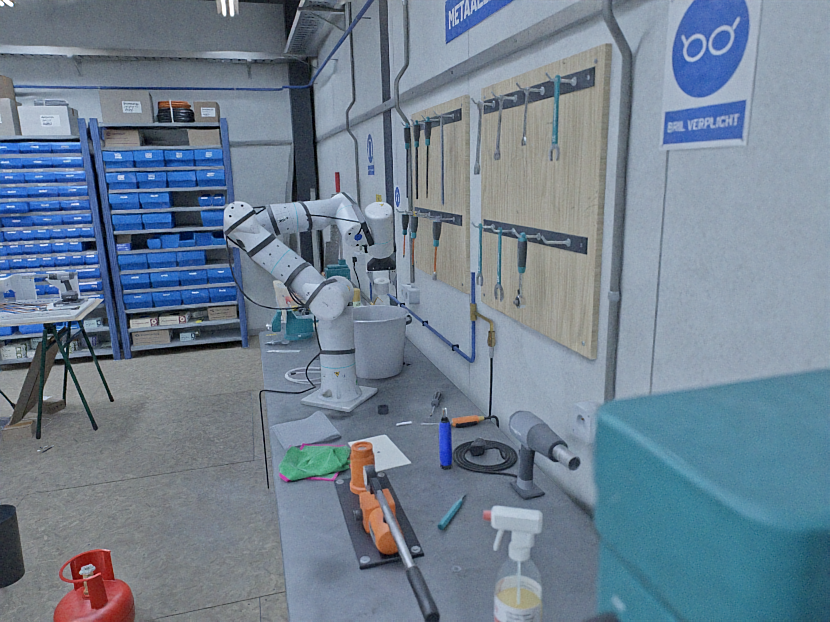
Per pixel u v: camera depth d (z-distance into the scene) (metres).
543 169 1.476
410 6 2.484
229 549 2.682
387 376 2.312
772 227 0.868
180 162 5.332
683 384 1.081
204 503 3.066
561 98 1.365
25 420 4.196
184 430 3.959
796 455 0.352
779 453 0.355
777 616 0.301
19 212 4.996
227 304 5.700
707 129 0.967
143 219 5.331
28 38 5.165
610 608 0.440
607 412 0.421
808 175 0.805
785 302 0.858
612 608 0.438
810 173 0.802
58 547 2.731
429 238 2.457
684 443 0.371
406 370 2.388
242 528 2.840
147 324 5.566
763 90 0.862
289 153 5.873
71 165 5.081
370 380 2.284
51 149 5.004
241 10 5.577
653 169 1.108
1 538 2.424
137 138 5.234
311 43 4.864
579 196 1.328
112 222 5.266
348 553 1.248
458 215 2.085
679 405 0.430
